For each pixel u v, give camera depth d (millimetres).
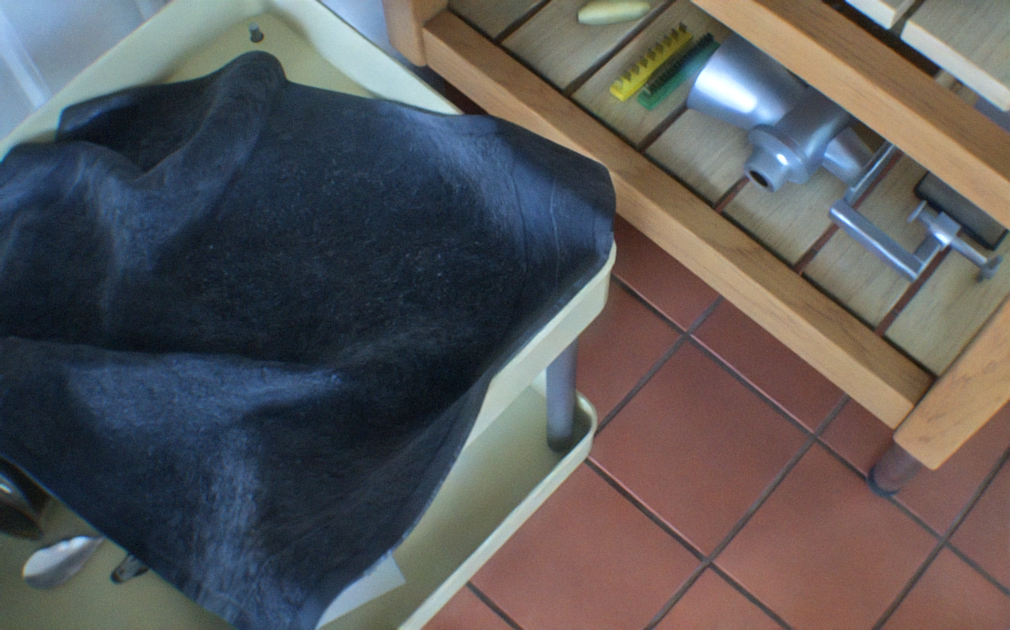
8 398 585
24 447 579
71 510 598
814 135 921
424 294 690
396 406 650
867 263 940
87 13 830
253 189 715
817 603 994
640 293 1132
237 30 794
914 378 884
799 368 1100
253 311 684
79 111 716
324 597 527
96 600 608
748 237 938
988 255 947
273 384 636
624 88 1003
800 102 928
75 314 674
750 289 933
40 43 808
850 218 915
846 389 935
